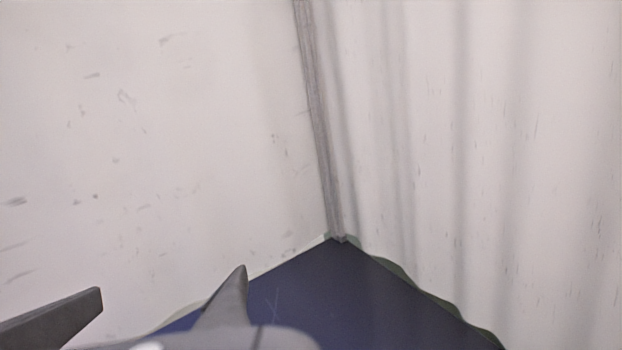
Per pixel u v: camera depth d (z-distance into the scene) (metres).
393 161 0.759
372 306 0.790
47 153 0.638
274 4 0.768
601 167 0.450
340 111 0.841
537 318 0.599
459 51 0.541
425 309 0.764
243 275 0.187
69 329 0.172
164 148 0.732
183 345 0.076
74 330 0.176
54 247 0.695
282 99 0.839
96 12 0.619
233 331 0.081
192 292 0.869
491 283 0.654
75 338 0.764
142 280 0.790
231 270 0.900
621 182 0.427
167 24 0.676
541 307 0.588
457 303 0.751
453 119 0.597
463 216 0.638
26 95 0.601
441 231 0.708
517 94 0.493
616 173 0.430
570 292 0.547
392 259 0.892
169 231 0.797
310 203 0.968
